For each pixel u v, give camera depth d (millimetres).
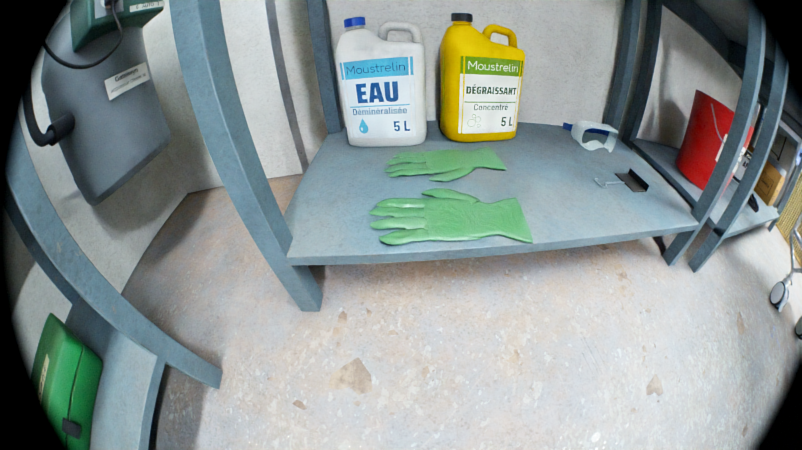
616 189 425
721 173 244
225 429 252
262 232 297
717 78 400
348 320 429
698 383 205
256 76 571
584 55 540
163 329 372
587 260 492
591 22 458
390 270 510
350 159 530
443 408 311
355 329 416
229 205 718
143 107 310
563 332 379
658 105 602
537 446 244
